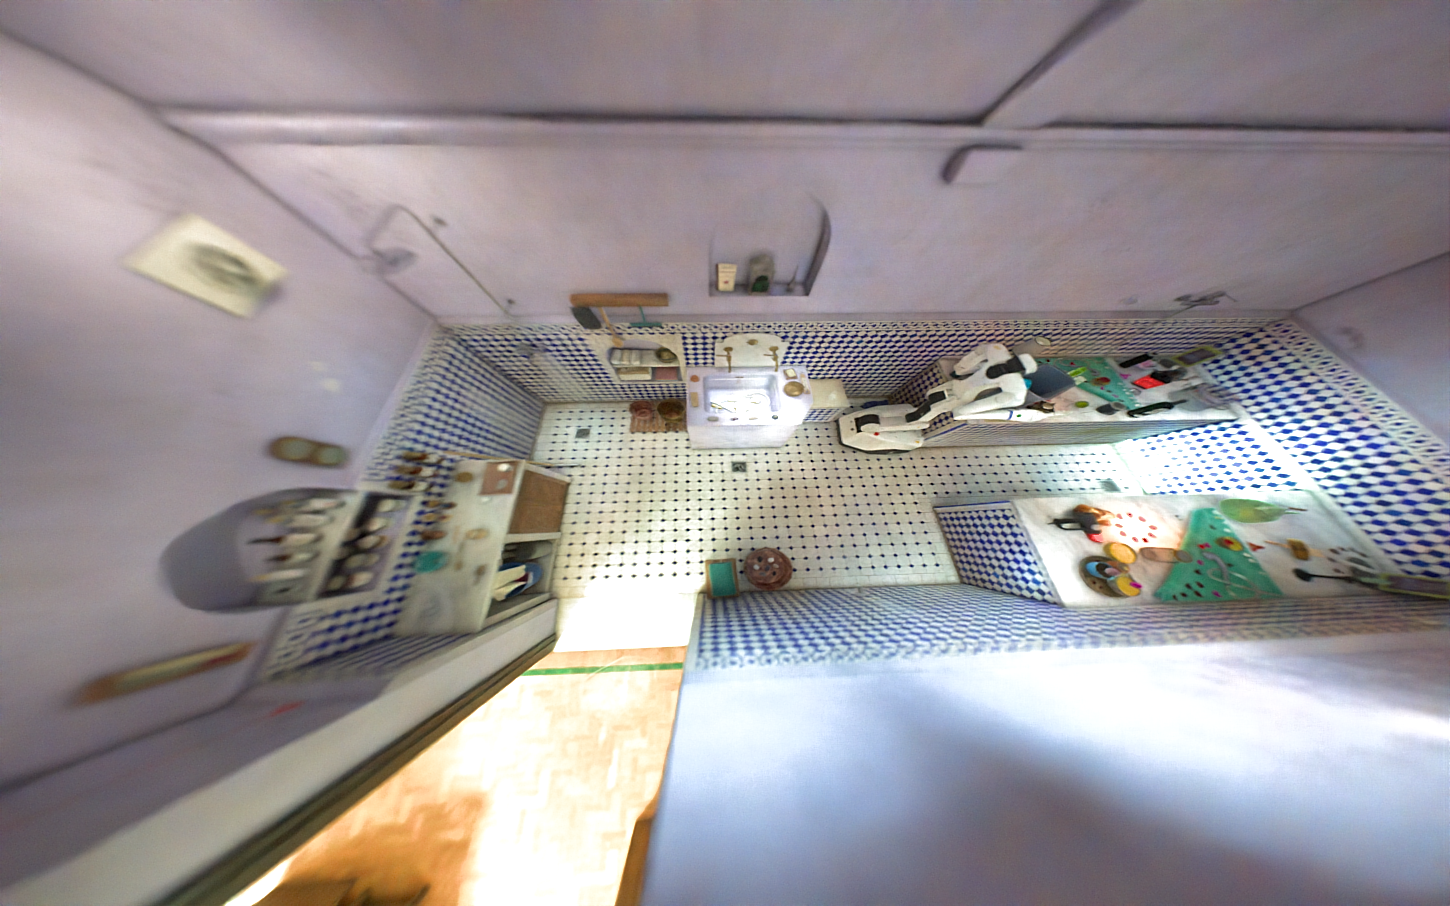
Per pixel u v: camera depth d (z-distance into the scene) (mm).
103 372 855
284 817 825
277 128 984
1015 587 2005
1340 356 1939
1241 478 2312
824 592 2269
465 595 1668
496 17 727
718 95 940
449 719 1301
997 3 709
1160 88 940
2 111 742
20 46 764
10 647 730
